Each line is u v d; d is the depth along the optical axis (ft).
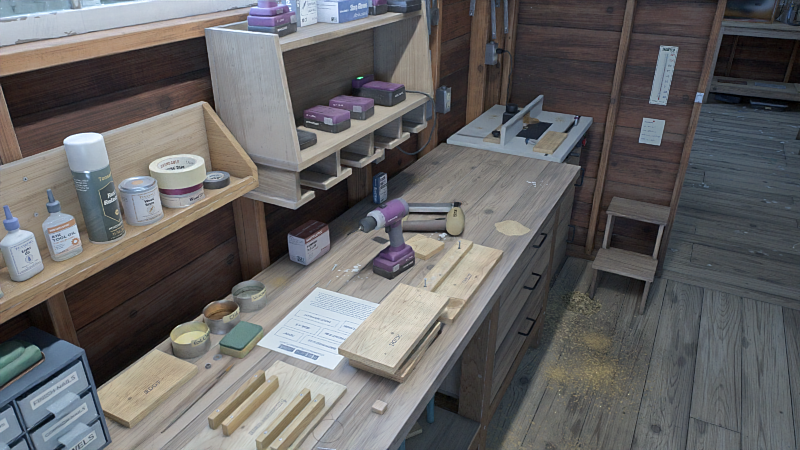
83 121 4.032
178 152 4.374
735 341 9.414
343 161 5.609
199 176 4.093
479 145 8.978
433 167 8.128
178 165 4.257
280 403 4.052
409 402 4.118
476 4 9.714
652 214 10.115
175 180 3.989
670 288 10.793
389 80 6.617
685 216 13.475
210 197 4.169
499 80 10.959
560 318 9.949
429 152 8.665
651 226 11.117
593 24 10.181
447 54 9.287
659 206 10.406
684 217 13.429
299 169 4.547
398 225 5.462
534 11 10.555
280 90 4.307
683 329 9.695
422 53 6.297
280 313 5.058
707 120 20.168
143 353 4.968
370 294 5.323
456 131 10.363
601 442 7.565
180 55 4.642
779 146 17.793
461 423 6.778
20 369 3.231
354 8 5.274
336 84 6.046
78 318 4.330
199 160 4.177
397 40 6.374
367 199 7.170
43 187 3.507
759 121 20.085
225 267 5.660
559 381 8.577
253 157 4.709
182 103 4.766
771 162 16.575
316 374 4.372
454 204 6.752
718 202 14.169
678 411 8.054
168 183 3.994
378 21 5.373
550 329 9.684
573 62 10.594
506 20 9.299
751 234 12.696
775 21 20.819
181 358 4.525
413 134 8.799
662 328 9.718
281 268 5.722
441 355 4.570
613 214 10.214
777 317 10.001
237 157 4.525
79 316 4.334
